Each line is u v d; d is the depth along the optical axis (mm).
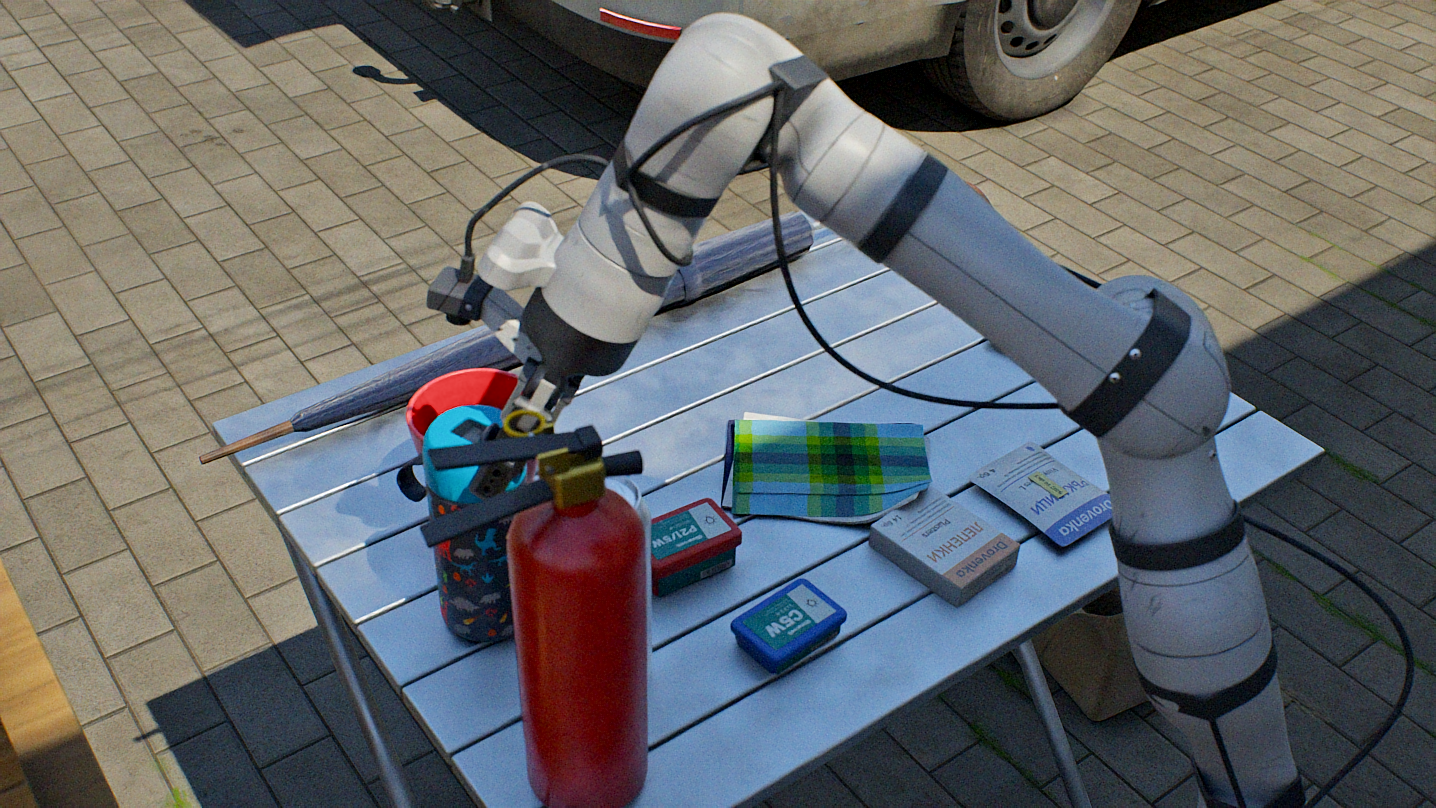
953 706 1934
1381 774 1862
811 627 1056
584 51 2892
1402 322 2709
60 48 3521
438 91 3386
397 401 1278
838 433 1257
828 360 1365
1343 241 2943
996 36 3125
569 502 800
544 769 919
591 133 3236
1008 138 3271
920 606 1109
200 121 3232
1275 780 1021
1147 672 964
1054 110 3392
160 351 2530
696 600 1108
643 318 898
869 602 1111
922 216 821
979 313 838
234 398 2429
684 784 970
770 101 803
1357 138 3317
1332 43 3752
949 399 895
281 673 1949
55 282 2696
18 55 3483
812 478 1209
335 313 2639
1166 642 934
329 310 2646
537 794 946
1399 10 3946
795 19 2730
